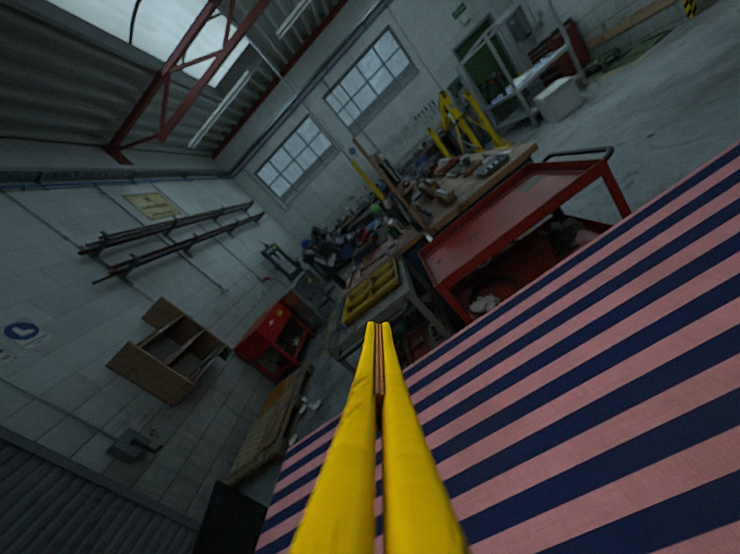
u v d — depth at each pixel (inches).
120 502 77.63
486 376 23.30
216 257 181.50
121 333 107.91
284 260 253.69
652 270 20.01
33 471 69.81
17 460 68.86
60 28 105.15
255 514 65.12
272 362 160.79
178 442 99.70
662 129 83.67
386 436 2.35
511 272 53.07
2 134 119.42
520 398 19.82
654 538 11.42
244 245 217.30
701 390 13.67
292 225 299.56
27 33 102.93
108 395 92.70
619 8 154.13
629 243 23.16
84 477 74.91
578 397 17.26
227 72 213.04
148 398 101.12
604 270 22.90
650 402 14.68
